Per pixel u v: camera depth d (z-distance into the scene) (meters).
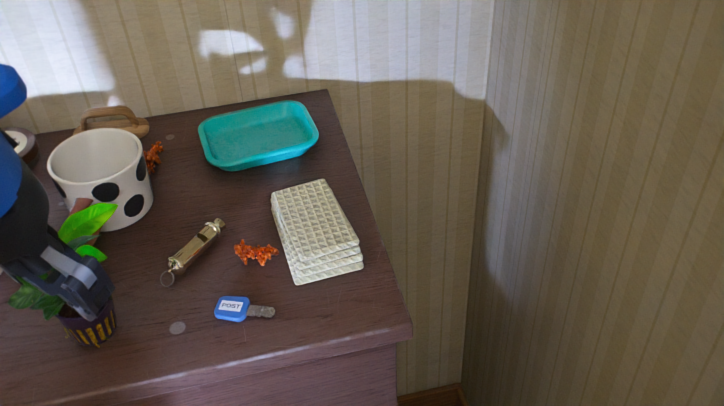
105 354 0.614
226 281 0.671
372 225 0.720
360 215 0.732
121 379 0.594
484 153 1.035
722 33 0.499
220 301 0.646
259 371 0.616
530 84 0.830
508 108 0.911
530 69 0.822
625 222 0.673
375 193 1.057
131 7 0.796
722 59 0.503
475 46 0.931
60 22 0.790
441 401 1.447
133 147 0.745
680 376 0.631
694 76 0.536
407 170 1.043
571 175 0.767
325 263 0.663
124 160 0.766
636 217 0.652
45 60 0.814
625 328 0.712
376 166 1.024
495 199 1.024
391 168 1.033
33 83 0.828
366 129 0.977
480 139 1.036
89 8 0.787
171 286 0.670
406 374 1.382
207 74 0.869
